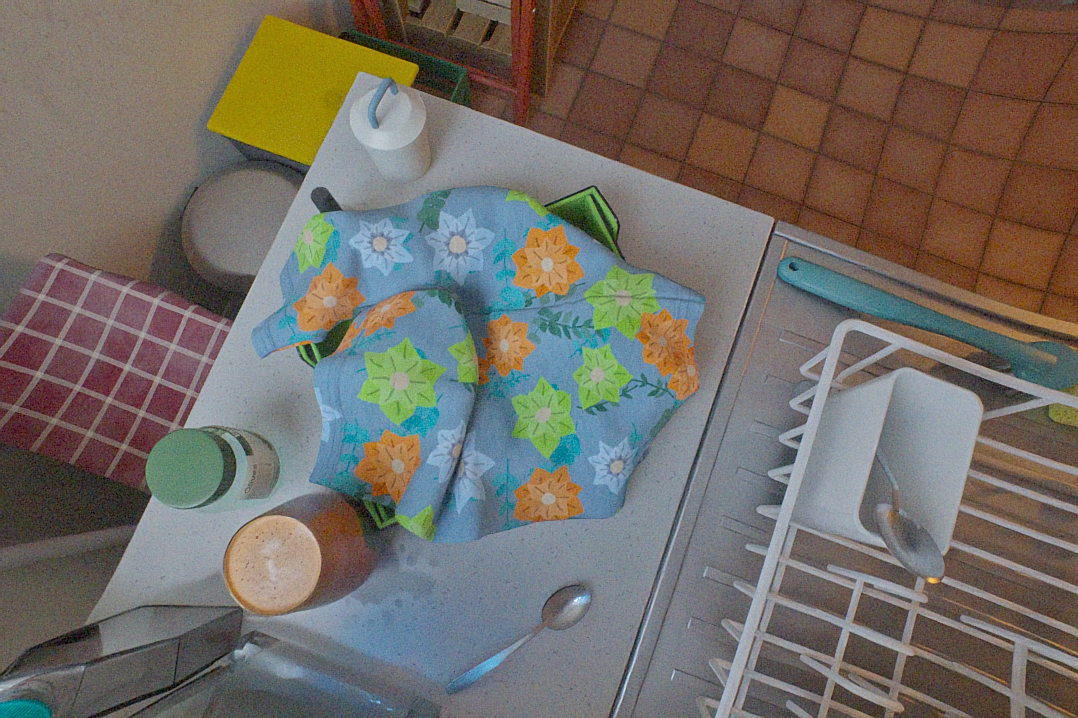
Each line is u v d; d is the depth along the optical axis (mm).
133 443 708
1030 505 487
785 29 1582
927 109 1552
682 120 1526
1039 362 470
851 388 418
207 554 458
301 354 439
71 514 918
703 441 485
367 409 405
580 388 418
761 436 491
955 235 1493
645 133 1517
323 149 518
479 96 1523
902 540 347
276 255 501
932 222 1497
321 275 431
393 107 445
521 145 524
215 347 729
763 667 460
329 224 439
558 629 449
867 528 427
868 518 431
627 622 458
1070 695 465
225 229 987
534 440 433
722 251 512
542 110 1520
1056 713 392
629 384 409
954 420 381
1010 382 403
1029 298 1468
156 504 463
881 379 378
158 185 984
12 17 745
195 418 476
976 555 479
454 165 519
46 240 835
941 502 365
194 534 460
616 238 483
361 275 441
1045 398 405
